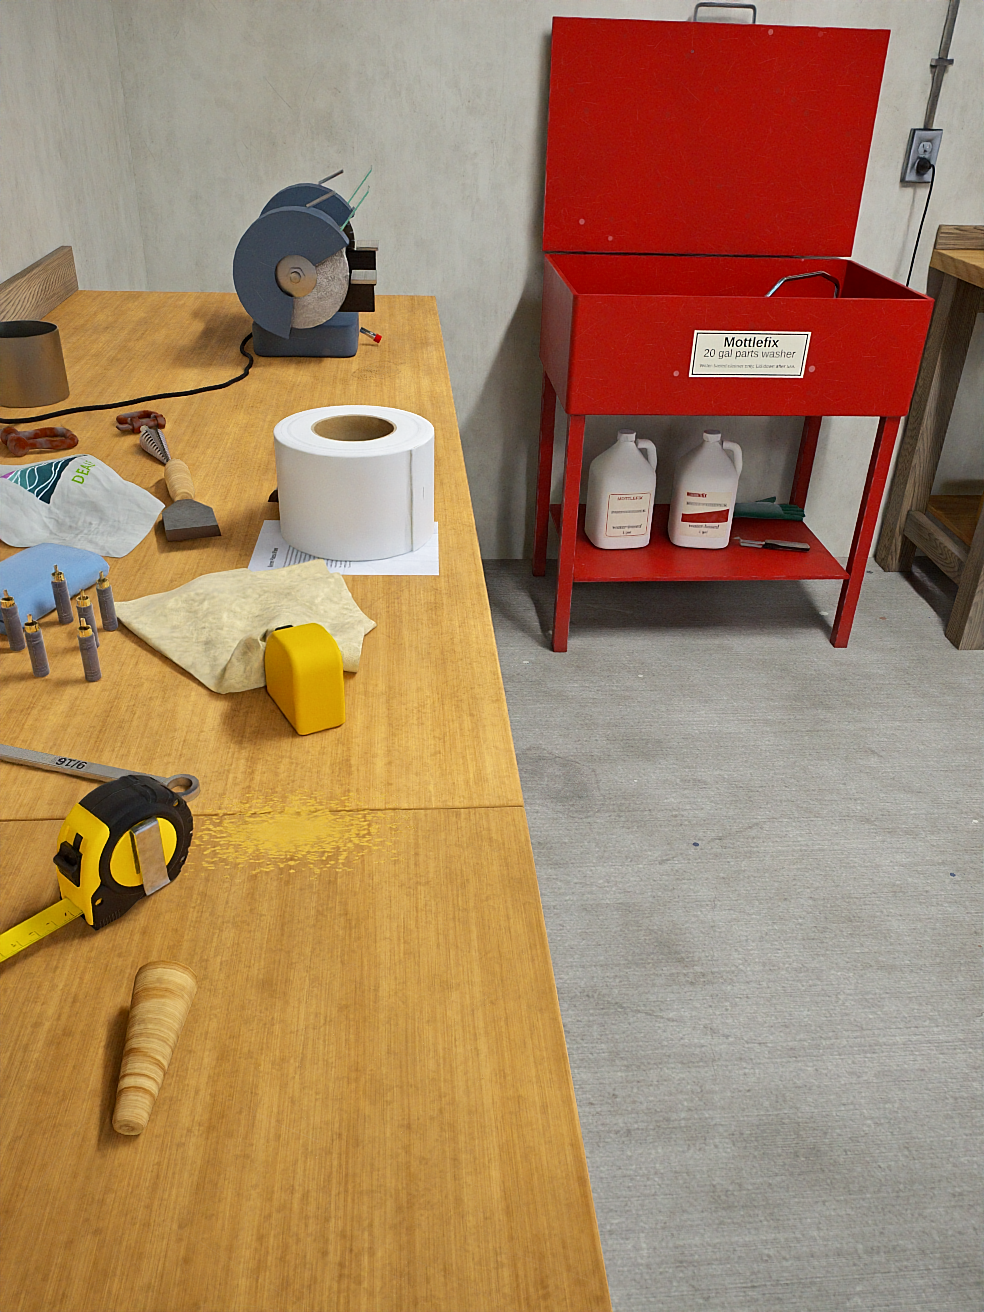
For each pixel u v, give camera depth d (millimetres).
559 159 2533
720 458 2635
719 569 2620
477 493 3018
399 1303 411
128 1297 410
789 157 2575
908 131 2622
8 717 752
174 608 874
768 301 2240
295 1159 463
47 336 1343
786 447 3026
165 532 1039
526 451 2966
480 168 2582
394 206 2610
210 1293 412
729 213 2624
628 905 1881
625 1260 1330
